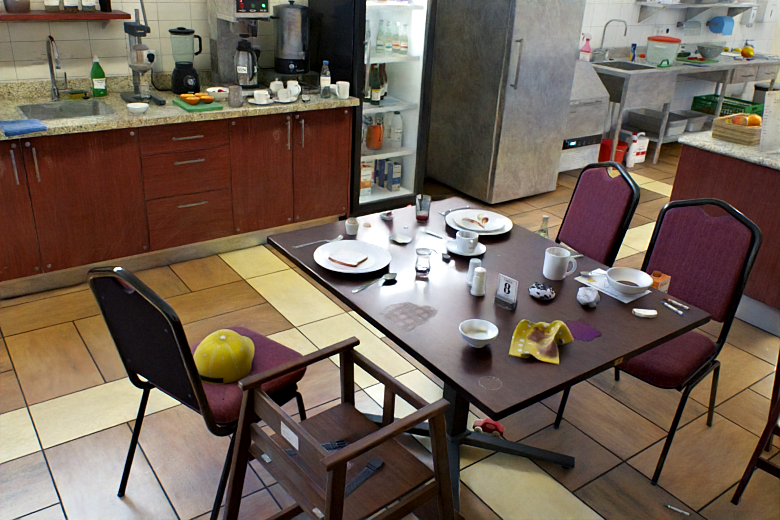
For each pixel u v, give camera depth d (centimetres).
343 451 147.7
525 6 451.8
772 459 264.1
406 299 211.5
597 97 559.5
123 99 380.4
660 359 238.3
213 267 393.5
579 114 554.6
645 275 224.1
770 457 265.3
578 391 299.0
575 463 256.2
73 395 278.1
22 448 248.2
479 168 507.8
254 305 355.0
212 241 399.4
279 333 330.6
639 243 460.9
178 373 189.2
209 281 377.1
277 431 165.6
